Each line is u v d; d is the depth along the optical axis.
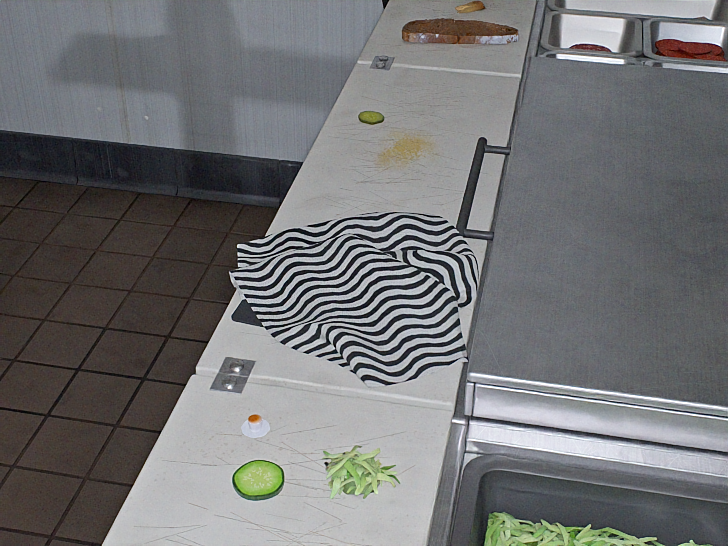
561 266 1.069
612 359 0.948
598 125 1.329
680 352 0.957
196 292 2.662
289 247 1.145
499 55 1.598
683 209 1.162
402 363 0.990
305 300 1.059
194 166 2.998
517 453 0.935
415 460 0.892
